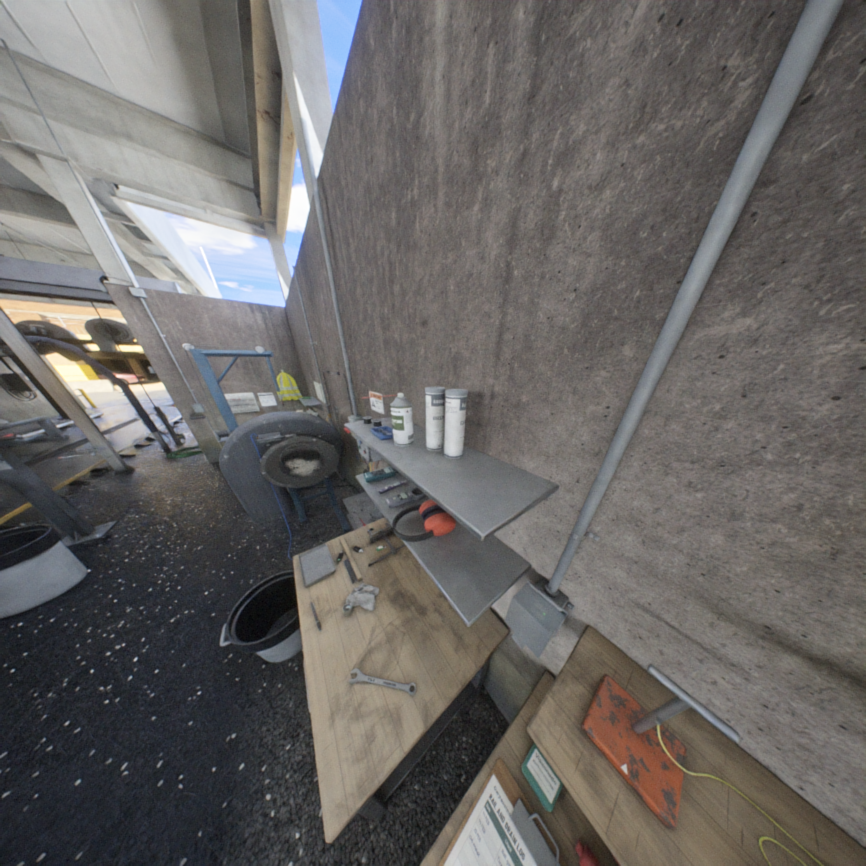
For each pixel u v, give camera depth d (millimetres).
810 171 195
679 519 332
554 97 315
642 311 303
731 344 253
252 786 865
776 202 211
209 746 954
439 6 406
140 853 745
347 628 771
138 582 1668
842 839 279
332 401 2370
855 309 196
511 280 438
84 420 2931
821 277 204
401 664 679
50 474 3276
